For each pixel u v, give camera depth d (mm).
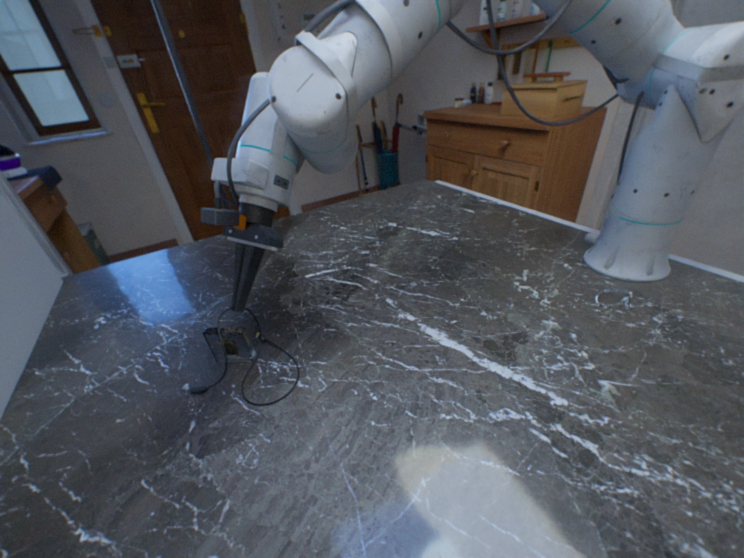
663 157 582
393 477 412
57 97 2207
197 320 725
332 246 965
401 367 559
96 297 848
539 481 393
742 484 371
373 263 860
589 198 1834
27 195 1330
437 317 658
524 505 374
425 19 417
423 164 2989
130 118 2297
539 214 1021
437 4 414
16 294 712
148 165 2477
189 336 681
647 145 595
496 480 398
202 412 521
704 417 438
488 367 542
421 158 2984
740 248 1422
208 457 457
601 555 331
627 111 1540
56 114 2241
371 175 3413
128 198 2511
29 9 1985
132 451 476
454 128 1970
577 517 360
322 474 423
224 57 2404
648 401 465
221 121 2580
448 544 350
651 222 639
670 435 423
